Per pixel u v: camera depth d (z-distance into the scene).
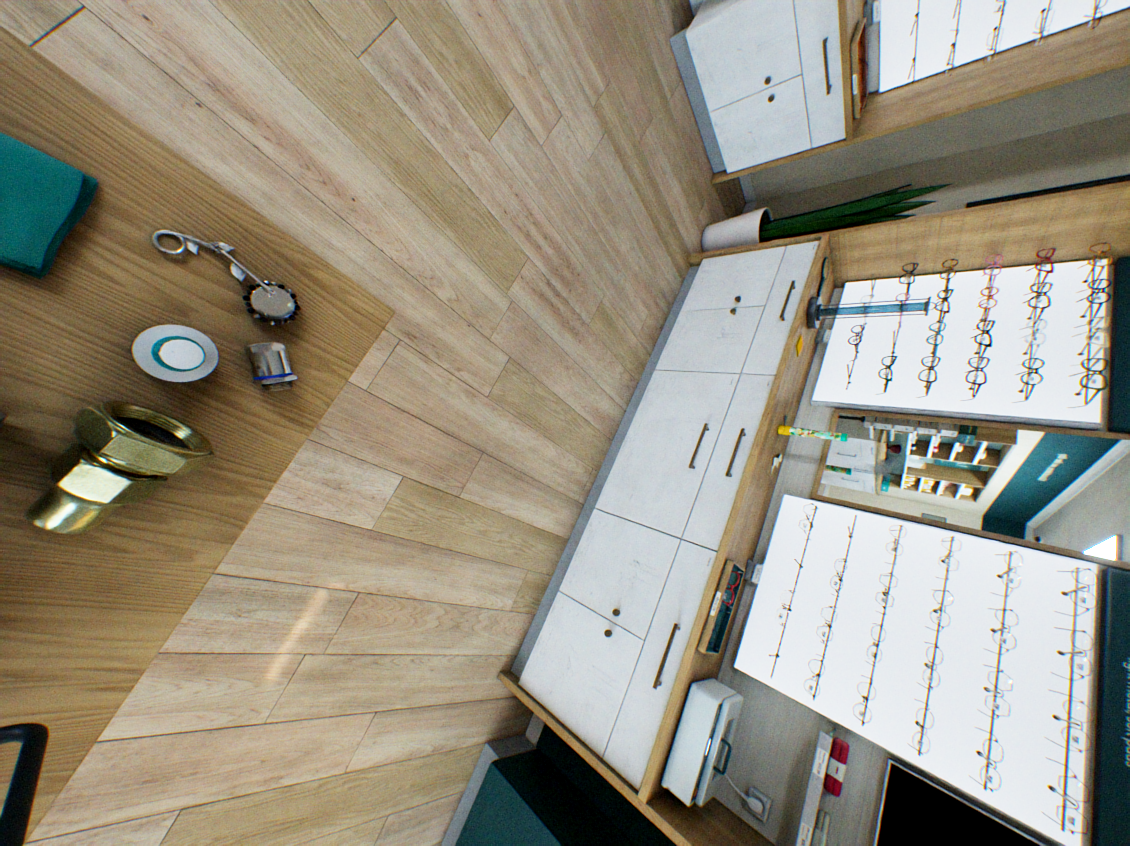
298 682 1.139
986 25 1.730
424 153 1.187
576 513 1.994
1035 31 1.693
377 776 1.373
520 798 1.508
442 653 1.502
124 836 0.910
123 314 0.304
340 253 1.062
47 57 0.690
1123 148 1.780
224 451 0.360
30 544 0.287
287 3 0.911
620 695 1.451
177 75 0.803
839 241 1.944
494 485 1.572
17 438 0.276
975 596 1.307
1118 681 1.085
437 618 1.463
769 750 1.431
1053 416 1.420
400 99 1.117
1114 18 1.565
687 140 2.258
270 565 1.046
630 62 1.806
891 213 2.064
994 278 1.625
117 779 0.888
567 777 1.755
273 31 0.900
